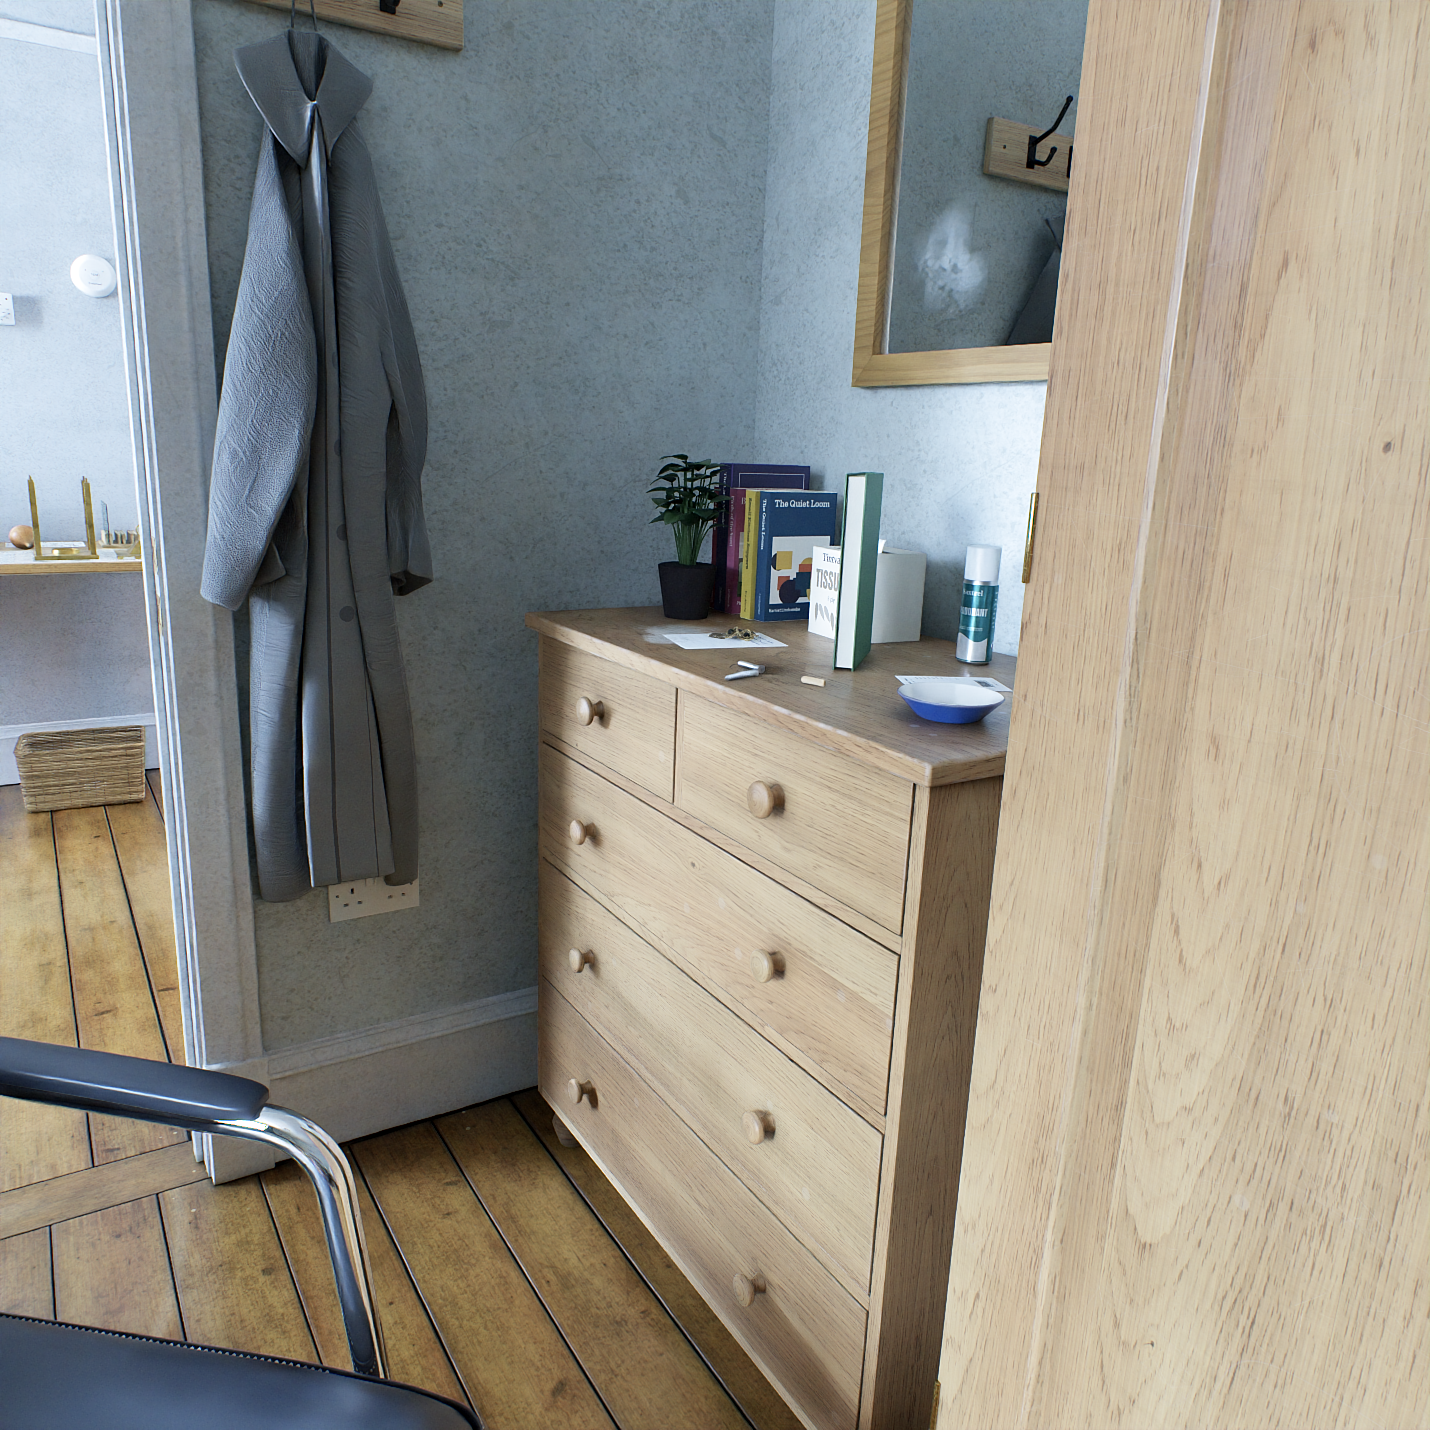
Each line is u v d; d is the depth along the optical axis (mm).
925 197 1544
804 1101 1181
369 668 1581
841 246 1732
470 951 1911
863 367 1667
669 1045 1437
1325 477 559
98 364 3458
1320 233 549
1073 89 1320
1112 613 675
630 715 1440
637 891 1473
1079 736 706
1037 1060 764
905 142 1567
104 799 3407
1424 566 523
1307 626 574
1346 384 546
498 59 1600
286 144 1399
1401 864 546
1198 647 629
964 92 1465
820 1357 1204
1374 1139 570
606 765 1517
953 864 1009
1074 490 690
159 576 1514
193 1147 1800
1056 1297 781
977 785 1002
